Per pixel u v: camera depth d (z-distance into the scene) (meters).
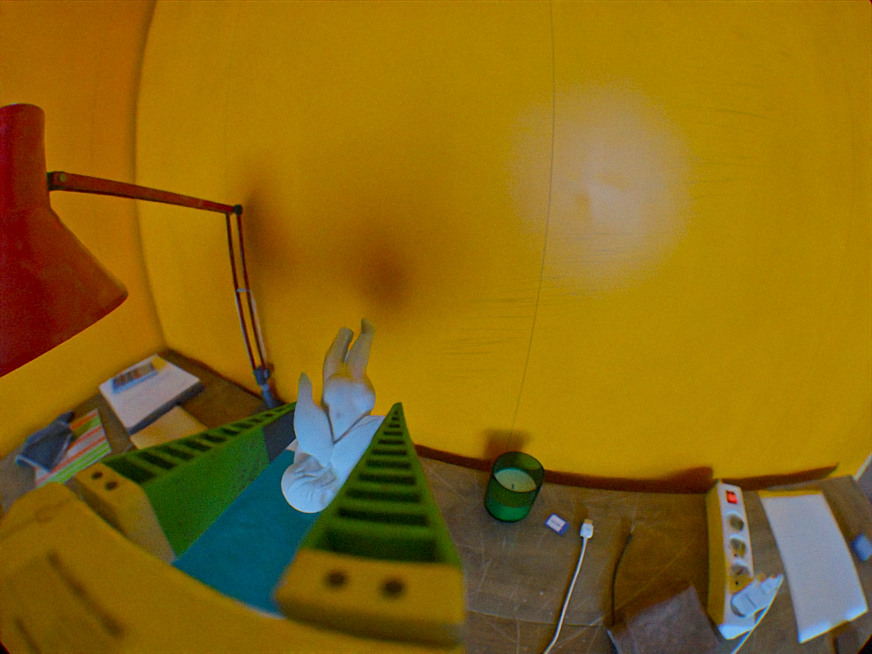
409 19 0.242
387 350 0.428
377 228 0.362
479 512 0.353
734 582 0.142
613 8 0.172
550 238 0.306
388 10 0.241
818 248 0.168
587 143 0.254
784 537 0.160
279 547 0.272
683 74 0.179
